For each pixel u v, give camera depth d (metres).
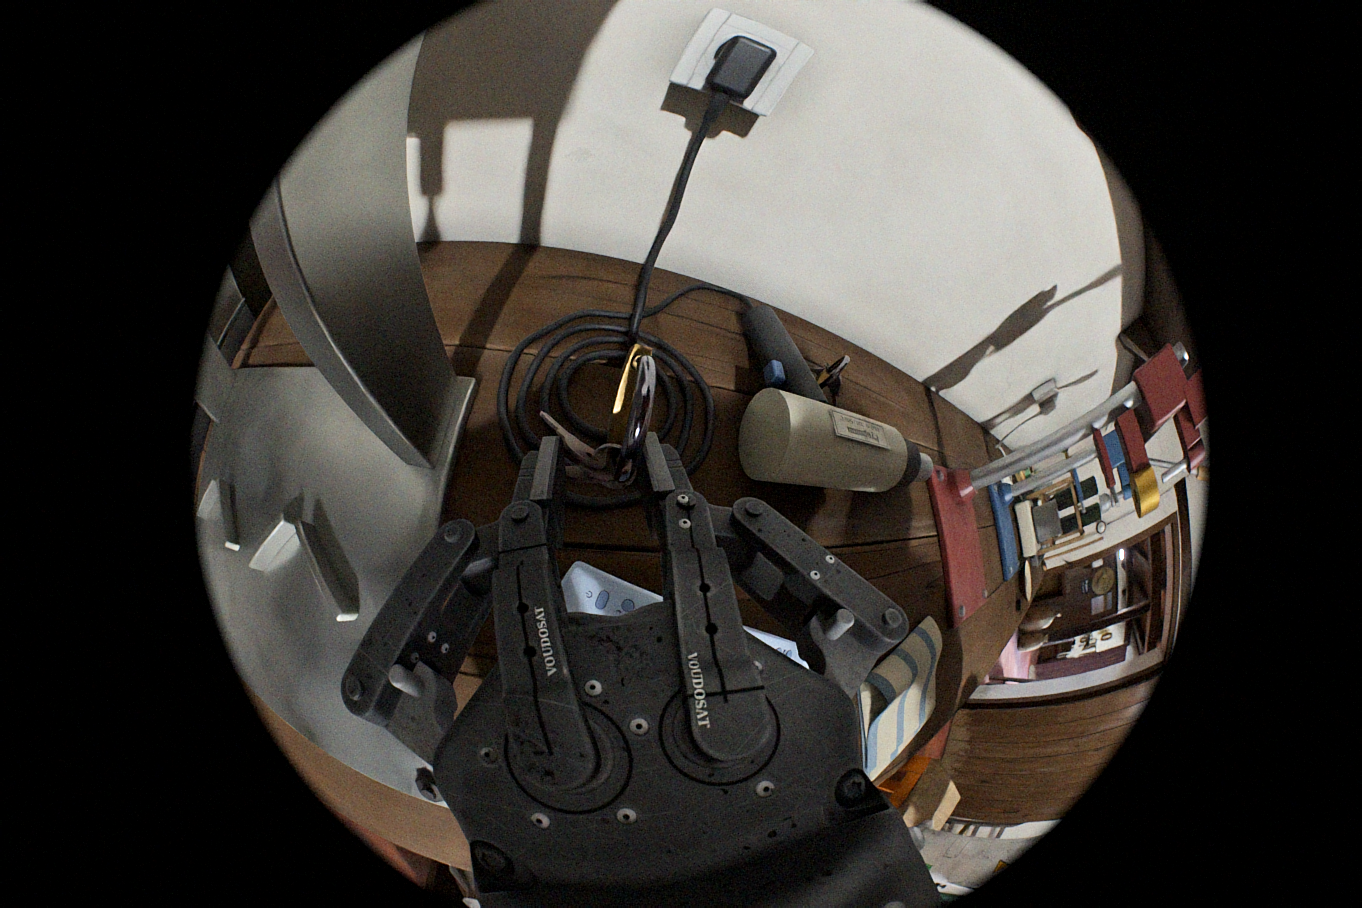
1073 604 1.636
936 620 0.278
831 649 0.059
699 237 0.274
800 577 0.070
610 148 0.171
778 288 0.339
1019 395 0.513
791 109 0.134
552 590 0.054
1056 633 1.726
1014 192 0.121
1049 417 0.600
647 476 0.098
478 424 0.171
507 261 0.228
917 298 0.325
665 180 0.209
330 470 0.100
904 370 0.480
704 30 0.054
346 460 0.109
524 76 0.075
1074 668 1.368
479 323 0.195
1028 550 0.518
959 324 0.352
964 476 0.350
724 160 0.191
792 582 0.072
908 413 0.413
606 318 0.246
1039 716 0.587
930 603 0.282
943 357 0.433
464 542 0.059
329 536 0.089
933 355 0.432
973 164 0.121
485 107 0.090
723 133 0.164
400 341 0.082
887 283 0.312
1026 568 0.503
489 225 0.214
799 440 0.189
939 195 0.177
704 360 0.270
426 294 0.091
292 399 0.085
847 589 0.065
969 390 0.521
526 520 0.069
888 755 0.177
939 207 0.191
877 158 0.163
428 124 0.073
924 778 0.183
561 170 0.182
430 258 0.192
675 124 0.155
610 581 0.153
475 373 0.181
